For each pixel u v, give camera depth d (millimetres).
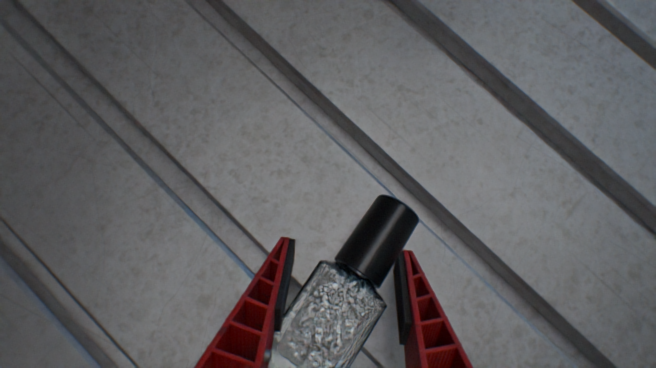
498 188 174
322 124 188
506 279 176
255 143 173
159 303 159
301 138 174
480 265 179
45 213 164
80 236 163
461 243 181
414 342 124
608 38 189
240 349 123
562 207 173
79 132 170
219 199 168
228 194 168
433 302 135
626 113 182
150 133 172
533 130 192
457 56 194
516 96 185
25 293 158
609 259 170
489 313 164
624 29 195
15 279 159
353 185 171
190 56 179
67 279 160
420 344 120
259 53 193
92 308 158
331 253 166
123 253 162
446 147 176
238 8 184
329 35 183
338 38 183
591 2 197
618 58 187
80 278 160
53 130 170
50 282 171
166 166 182
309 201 169
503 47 186
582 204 174
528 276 167
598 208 174
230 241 177
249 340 120
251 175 170
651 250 171
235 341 123
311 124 175
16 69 174
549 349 162
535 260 169
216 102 175
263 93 177
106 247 162
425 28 196
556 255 169
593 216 173
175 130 172
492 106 180
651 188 176
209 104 175
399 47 184
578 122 181
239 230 178
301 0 186
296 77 182
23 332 155
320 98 180
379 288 164
